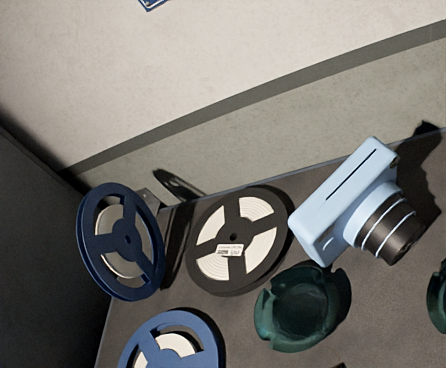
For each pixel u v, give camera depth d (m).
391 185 0.405
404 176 0.485
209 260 0.565
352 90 0.491
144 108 0.558
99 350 0.596
